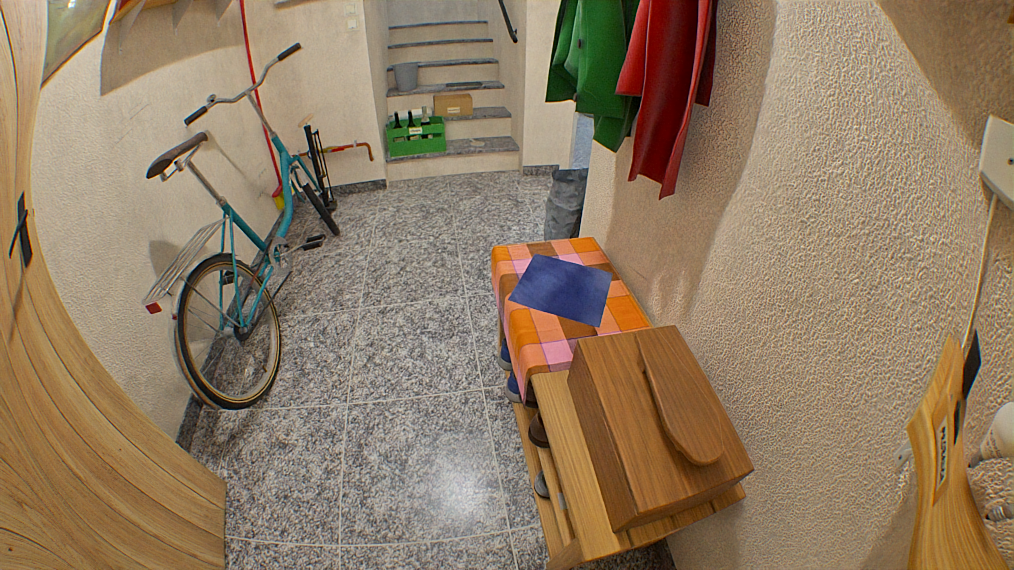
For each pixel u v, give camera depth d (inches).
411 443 39.25
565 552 21.18
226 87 49.79
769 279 16.20
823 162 11.24
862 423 9.53
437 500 34.13
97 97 17.23
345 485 34.80
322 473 35.64
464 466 37.20
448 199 85.36
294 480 34.57
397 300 58.06
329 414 41.72
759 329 17.26
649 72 18.36
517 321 29.11
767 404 16.56
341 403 43.06
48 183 11.38
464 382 45.96
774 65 12.33
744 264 18.11
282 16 57.09
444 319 54.72
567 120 87.24
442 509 33.38
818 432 12.46
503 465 37.27
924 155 4.49
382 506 33.30
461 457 38.03
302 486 34.14
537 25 69.92
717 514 20.34
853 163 9.42
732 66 15.37
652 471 14.99
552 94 27.19
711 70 16.92
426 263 65.64
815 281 12.96
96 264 22.64
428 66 101.78
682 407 15.72
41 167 8.63
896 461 6.37
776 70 12.33
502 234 72.86
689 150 21.46
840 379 11.35
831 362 12.01
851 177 9.75
